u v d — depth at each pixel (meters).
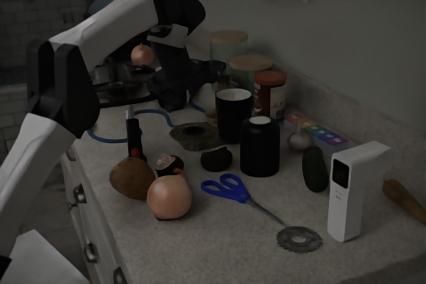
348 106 1.100
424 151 0.917
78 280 0.805
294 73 1.284
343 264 0.732
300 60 1.279
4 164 0.691
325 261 0.739
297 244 0.772
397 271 0.740
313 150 0.972
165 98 0.934
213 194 0.918
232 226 0.830
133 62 1.681
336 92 1.142
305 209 0.868
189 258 0.758
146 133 1.192
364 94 1.072
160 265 0.745
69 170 1.846
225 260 0.750
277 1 1.324
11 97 2.751
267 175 0.972
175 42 0.876
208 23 1.791
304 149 1.060
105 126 1.240
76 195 1.399
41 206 2.597
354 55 1.076
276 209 0.871
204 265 0.742
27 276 0.819
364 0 1.012
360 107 1.062
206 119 1.188
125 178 0.889
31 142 0.688
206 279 0.713
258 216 0.854
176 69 0.910
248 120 0.962
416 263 0.752
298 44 1.272
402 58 0.947
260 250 0.769
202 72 0.933
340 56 1.122
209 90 1.458
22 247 0.891
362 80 1.069
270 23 1.382
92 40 0.721
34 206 2.600
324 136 1.078
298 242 0.776
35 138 0.687
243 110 1.082
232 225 0.832
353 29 1.062
